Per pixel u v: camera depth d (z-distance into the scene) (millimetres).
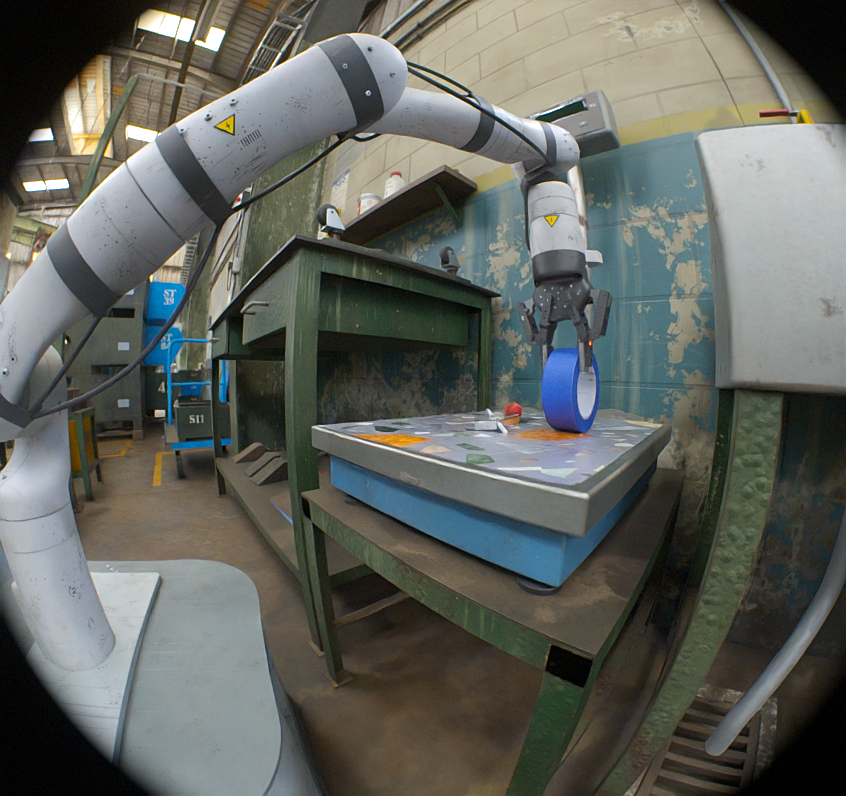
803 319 132
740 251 158
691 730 305
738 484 173
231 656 254
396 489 360
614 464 264
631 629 474
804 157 104
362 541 363
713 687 379
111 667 162
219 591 364
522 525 249
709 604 178
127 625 229
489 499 247
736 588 164
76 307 144
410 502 344
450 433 426
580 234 387
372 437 384
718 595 174
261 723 181
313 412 575
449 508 304
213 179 174
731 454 183
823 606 228
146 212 151
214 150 160
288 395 562
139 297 2388
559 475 234
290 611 712
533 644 206
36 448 166
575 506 198
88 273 140
